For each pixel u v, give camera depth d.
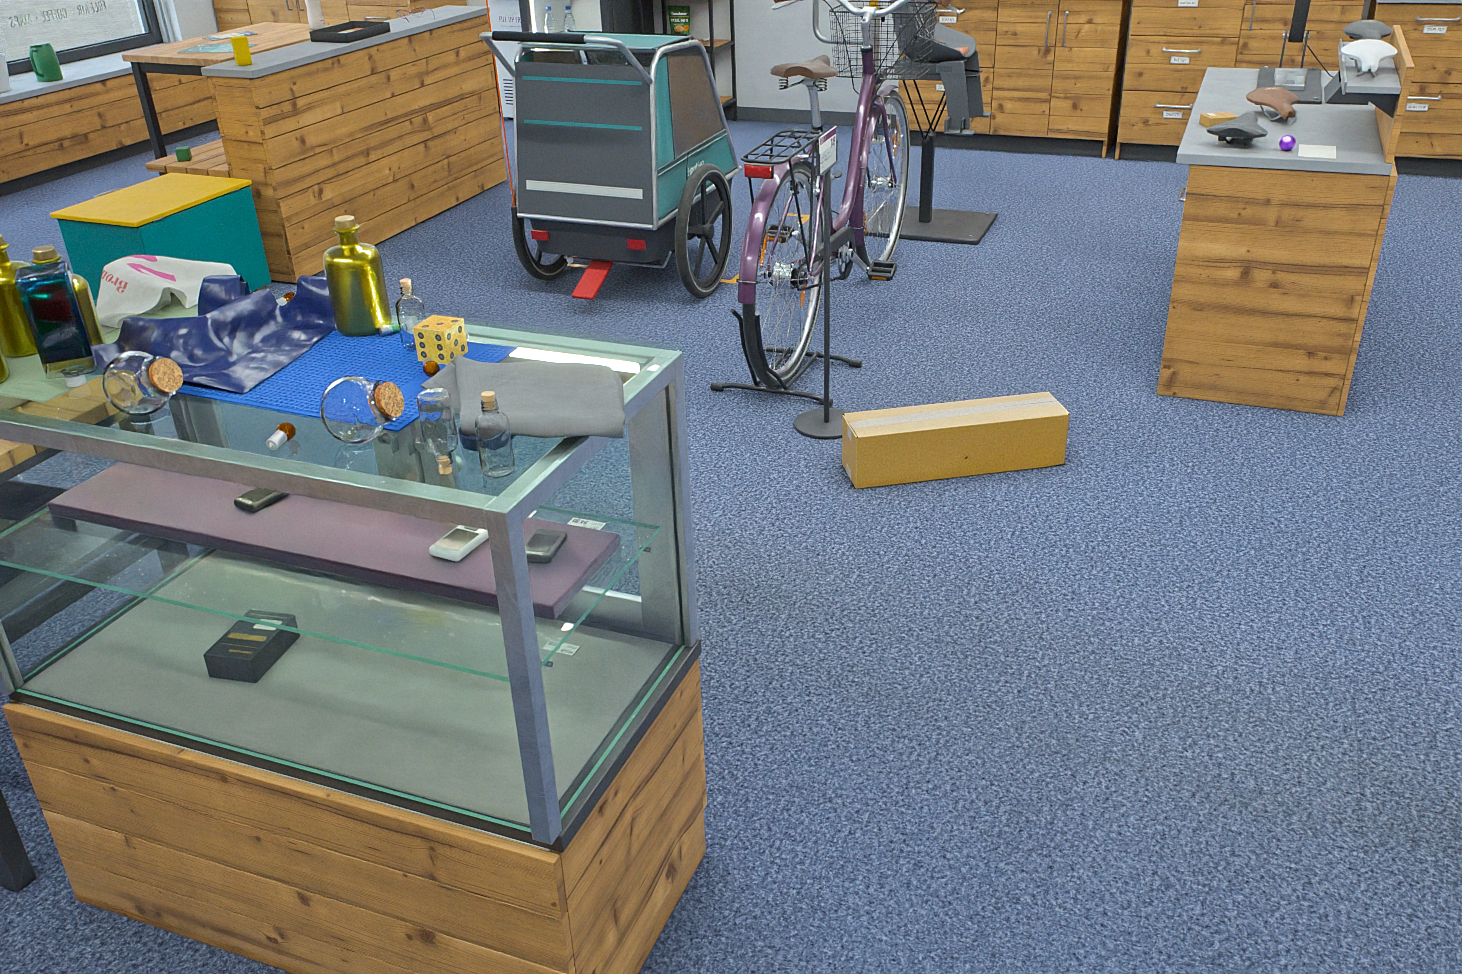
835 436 3.708
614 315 4.678
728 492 3.445
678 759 2.057
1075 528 3.218
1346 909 2.109
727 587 3.026
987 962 2.033
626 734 1.851
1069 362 4.156
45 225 5.945
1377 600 2.896
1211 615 2.862
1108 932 2.079
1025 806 2.341
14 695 2.014
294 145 4.951
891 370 4.146
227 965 2.079
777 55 7.237
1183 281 3.723
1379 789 2.356
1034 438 3.459
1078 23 6.184
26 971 2.085
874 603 2.946
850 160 4.433
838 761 2.466
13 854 2.209
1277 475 3.432
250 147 4.851
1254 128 3.522
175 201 4.602
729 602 2.969
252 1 7.686
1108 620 2.857
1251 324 3.707
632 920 1.973
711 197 4.927
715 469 3.567
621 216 4.488
